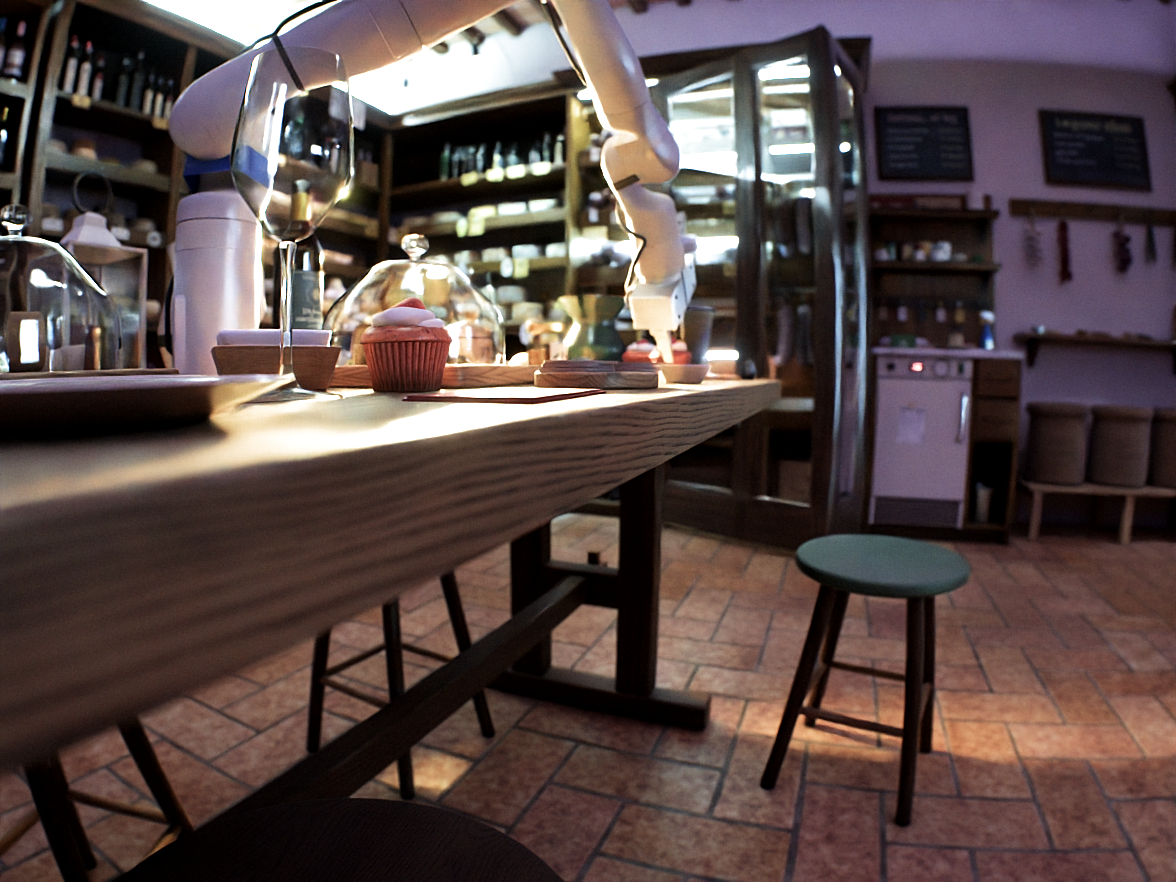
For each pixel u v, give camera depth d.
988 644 1.613
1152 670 1.289
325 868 0.347
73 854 0.470
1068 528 2.827
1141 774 0.895
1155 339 2.658
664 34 3.555
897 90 3.084
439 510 0.187
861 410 2.726
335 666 1.204
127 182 2.250
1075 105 2.695
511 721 1.342
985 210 2.821
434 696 0.839
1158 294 2.627
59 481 0.093
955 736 1.176
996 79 2.856
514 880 0.350
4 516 0.074
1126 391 2.751
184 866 0.320
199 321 0.566
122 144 2.453
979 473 3.093
